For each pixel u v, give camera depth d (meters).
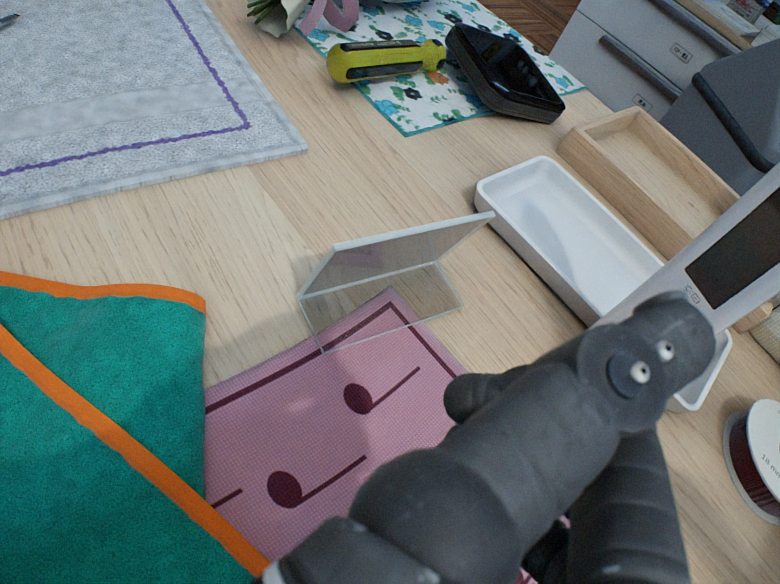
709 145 1.062
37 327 0.191
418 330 0.255
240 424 0.198
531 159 0.359
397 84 0.402
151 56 0.322
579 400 0.052
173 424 0.177
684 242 0.359
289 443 0.199
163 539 0.151
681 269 0.204
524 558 0.092
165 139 0.278
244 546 0.165
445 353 0.252
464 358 0.255
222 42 0.358
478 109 0.419
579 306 0.290
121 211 0.243
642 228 0.382
